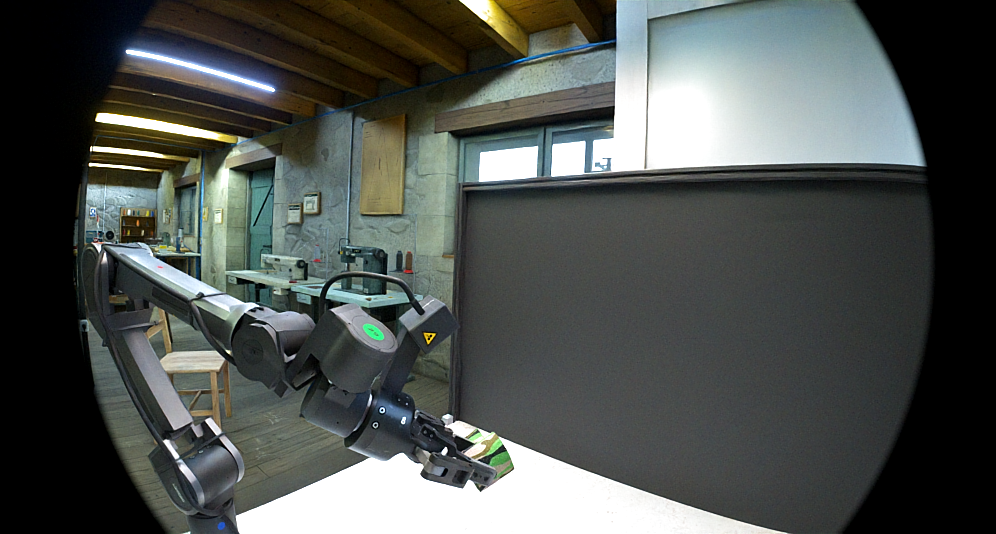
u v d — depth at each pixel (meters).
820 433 0.481
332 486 0.603
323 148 4.345
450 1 2.147
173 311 0.369
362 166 3.885
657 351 0.624
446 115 3.295
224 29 2.510
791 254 0.510
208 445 0.436
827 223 0.482
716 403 0.569
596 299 0.686
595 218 0.686
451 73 3.271
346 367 0.341
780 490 0.508
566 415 0.722
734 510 0.546
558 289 0.731
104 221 7.771
